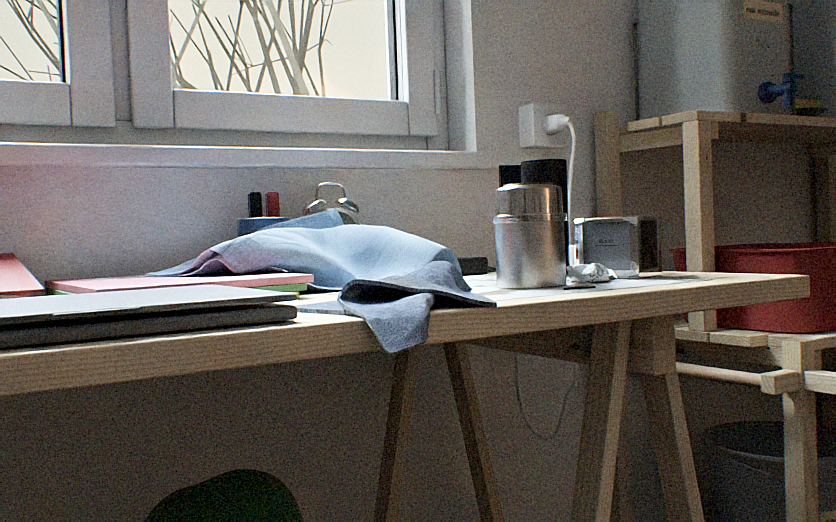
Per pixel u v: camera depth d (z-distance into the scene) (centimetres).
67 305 64.6
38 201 111.7
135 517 118.5
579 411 162.0
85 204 114.8
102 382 57.8
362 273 108.9
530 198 93.5
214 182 124.2
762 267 135.6
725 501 149.4
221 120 131.1
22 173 110.7
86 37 120.6
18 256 110.5
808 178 199.1
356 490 136.8
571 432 160.9
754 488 143.4
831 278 133.2
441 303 79.6
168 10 126.9
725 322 143.7
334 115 141.3
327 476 134.1
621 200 167.4
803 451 125.8
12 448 110.2
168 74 126.8
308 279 94.2
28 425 111.2
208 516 81.7
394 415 129.4
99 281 98.6
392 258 108.3
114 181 116.8
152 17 125.5
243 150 123.4
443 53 155.3
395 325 67.4
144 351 59.2
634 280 100.8
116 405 117.1
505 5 152.1
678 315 166.9
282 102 136.4
